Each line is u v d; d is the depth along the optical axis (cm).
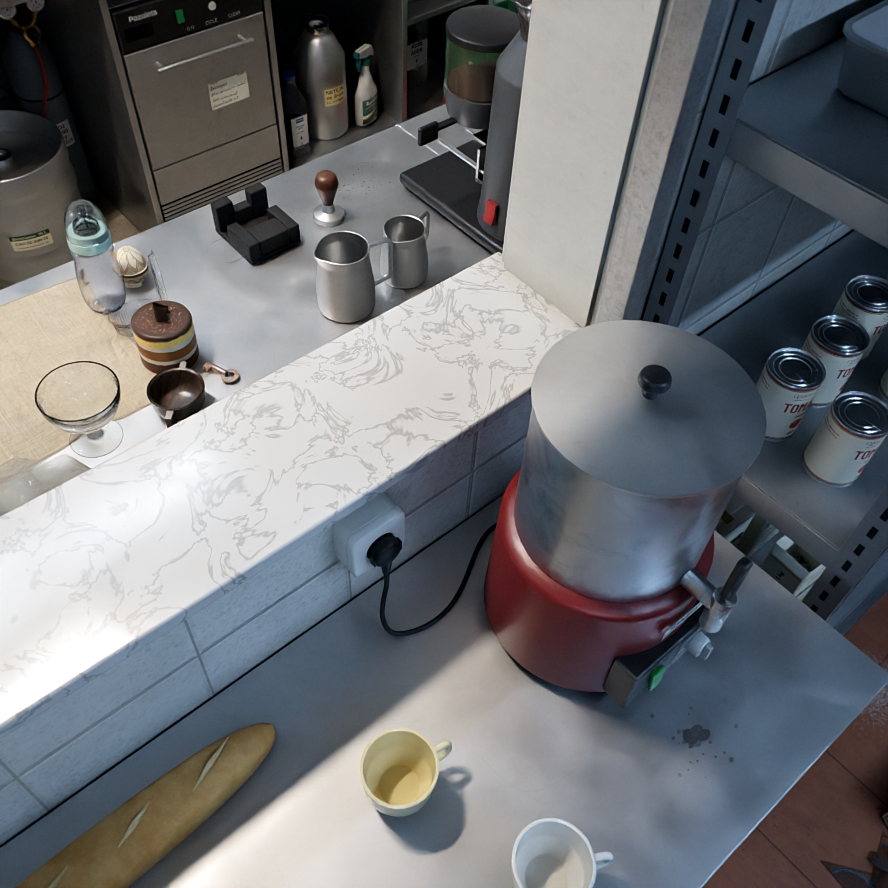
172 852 93.8
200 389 129.0
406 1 288.1
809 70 99.5
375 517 98.5
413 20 296.0
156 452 96.2
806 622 113.9
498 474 120.1
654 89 85.0
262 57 265.6
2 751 83.8
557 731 103.5
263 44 263.1
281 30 328.6
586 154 96.0
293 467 95.7
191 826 93.0
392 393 103.0
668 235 107.6
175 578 86.7
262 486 94.0
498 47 136.4
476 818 97.1
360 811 97.1
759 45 86.7
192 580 86.7
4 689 79.2
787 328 137.3
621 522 80.8
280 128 285.9
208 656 98.4
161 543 89.1
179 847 94.2
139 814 90.9
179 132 262.7
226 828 95.5
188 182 275.5
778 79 98.1
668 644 99.0
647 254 98.2
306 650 108.5
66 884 87.0
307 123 298.7
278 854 94.1
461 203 157.5
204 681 101.4
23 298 141.6
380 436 98.9
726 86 91.6
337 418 100.3
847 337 120.8
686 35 79.5
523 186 106.6
